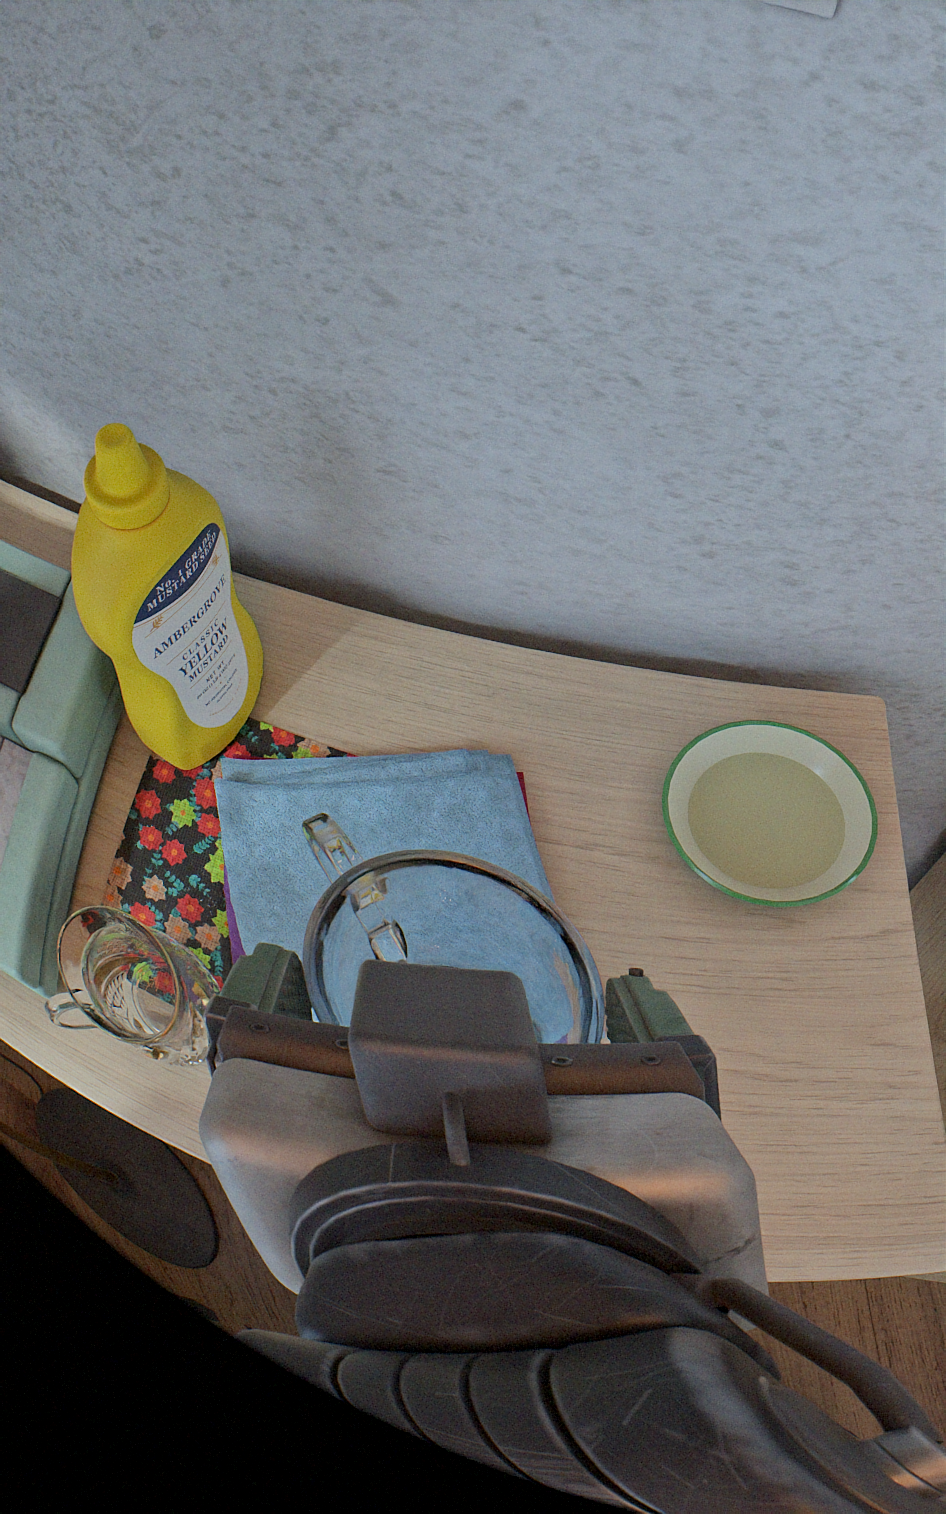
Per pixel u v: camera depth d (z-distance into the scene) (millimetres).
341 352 372
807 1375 387
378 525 430
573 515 440
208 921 245
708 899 374
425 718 398
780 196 363
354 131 320
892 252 384
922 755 608
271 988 116
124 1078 143
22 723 226
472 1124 84
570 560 458
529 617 480
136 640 258
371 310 363
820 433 430
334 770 338
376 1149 67
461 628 481
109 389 361
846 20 330
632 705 457
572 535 448
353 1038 83
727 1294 64
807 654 523
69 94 281
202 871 264
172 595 278
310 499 416
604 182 349
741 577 478
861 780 439
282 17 291
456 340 377
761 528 459
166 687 278
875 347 408
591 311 379
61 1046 130
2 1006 119
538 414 404
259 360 367
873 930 386
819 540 469
